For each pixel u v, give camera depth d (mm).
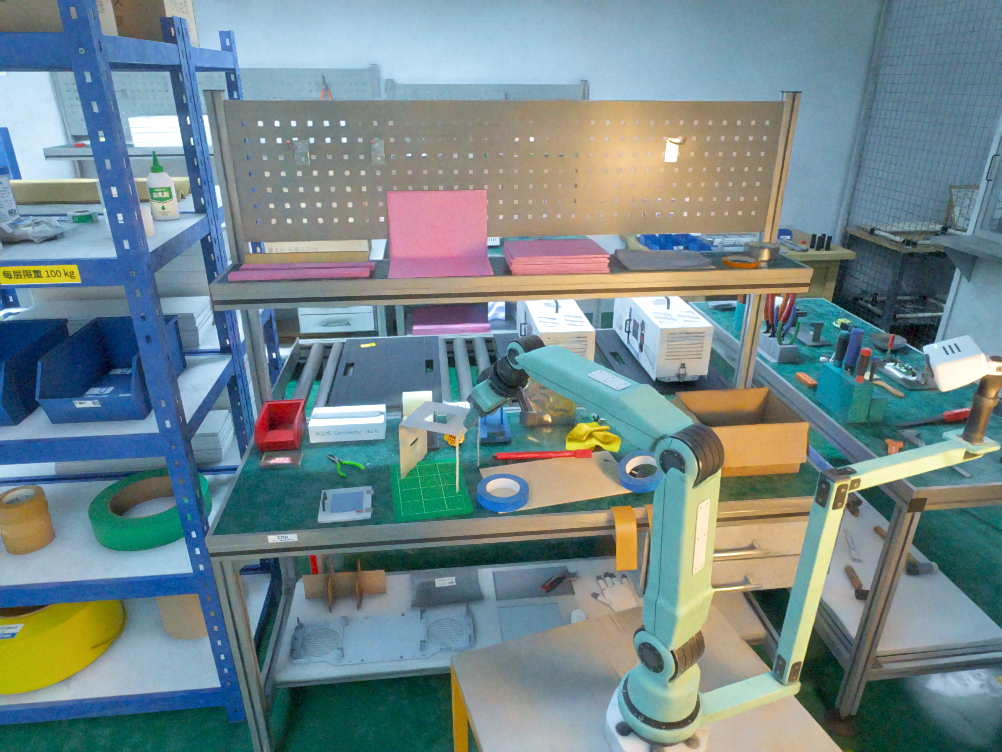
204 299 2020
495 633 1865
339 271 1553
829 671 2017
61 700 1771
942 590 1984
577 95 4000
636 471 1640
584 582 2056
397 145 1604
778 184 1763
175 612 1922
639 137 1662
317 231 1666
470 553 2515
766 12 3975
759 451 1579
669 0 3888
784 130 1694
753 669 1268
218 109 1525
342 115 1563
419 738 1807
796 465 1629
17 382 1511
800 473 1634
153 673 1853
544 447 1745
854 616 1887
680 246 3924
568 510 1490
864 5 4021
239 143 1562
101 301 1999
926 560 2109
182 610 1919
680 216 1758
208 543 1397
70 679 1831
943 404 1897
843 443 1752
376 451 1722
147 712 1875
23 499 1735
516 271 1572
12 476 2039
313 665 1759
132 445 1470
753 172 1732
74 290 2024
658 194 1727
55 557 1696
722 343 2456
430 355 2316
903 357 2220
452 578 2027
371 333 4110
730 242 4083
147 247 1337
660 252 1731
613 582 2048
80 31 1139
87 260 1298
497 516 1469
